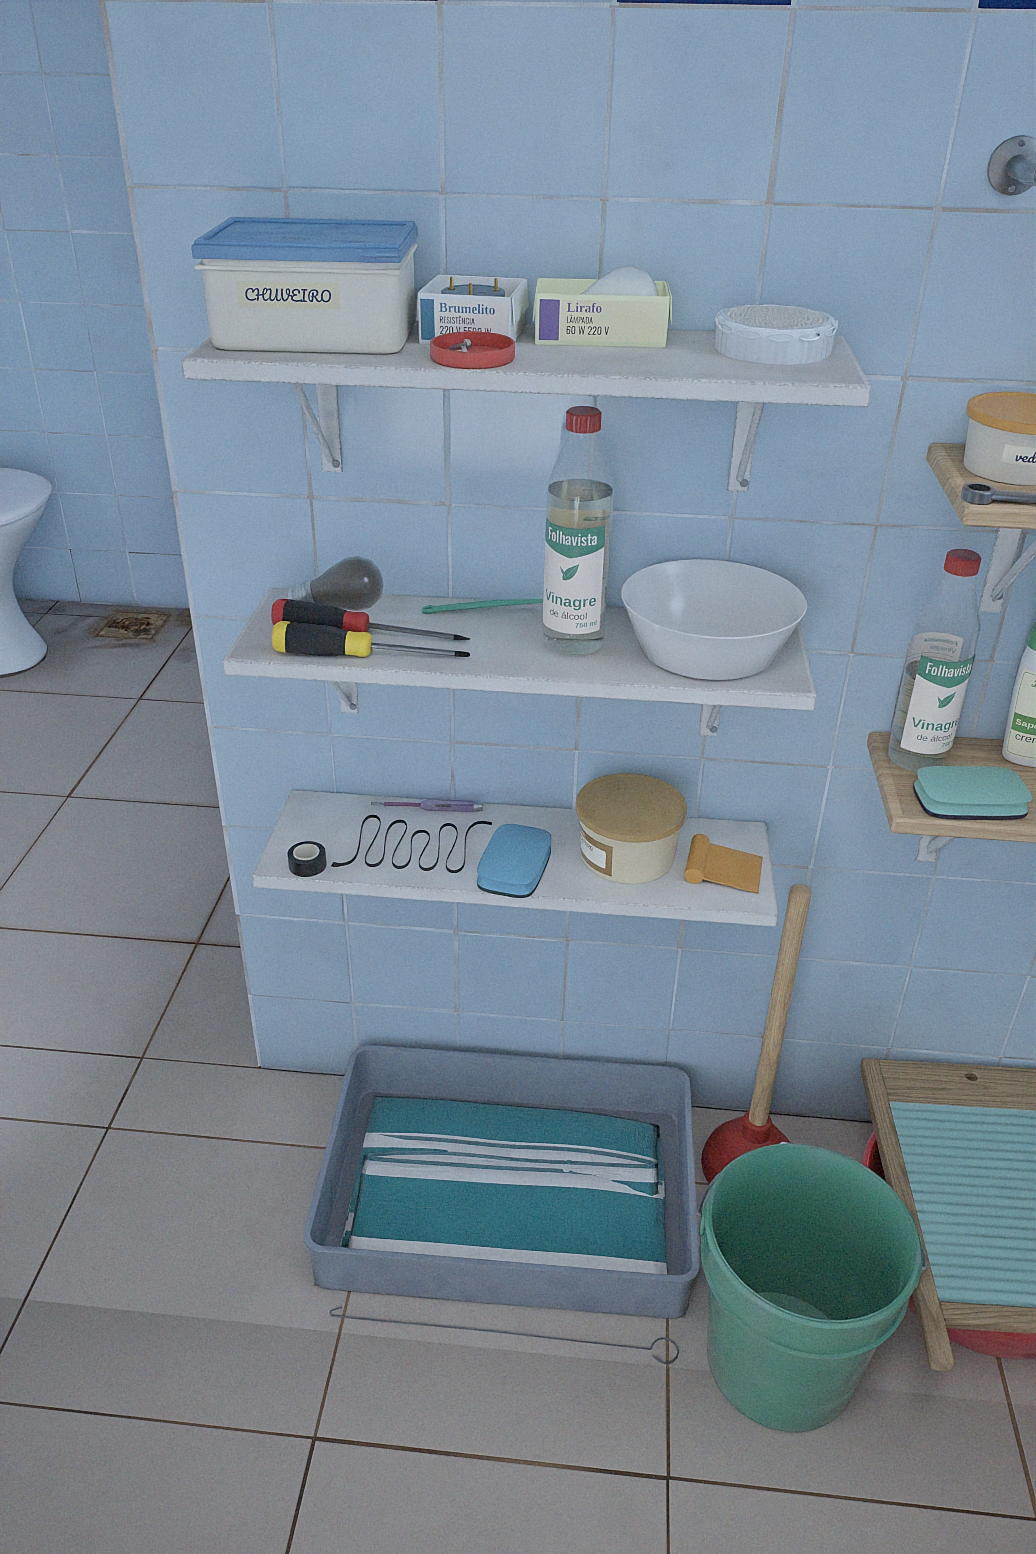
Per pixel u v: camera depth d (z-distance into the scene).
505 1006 1.698
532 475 1.267
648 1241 1.544
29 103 2.522
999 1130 1.561
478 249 1.149
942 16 1.010
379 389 1.234
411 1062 1.739
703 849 1.395
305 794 1.515
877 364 1.169
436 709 1.439
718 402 1.205
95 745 2.580
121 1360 1.432
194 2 1.061
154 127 1.120
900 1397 1.406
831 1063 1.694
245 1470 1.327
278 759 1.503
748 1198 1.415
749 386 1.018
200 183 1.142
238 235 1.067
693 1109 1.762
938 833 1.247
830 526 1.264
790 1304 1.498
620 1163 1.638
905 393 1.182
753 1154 1.381
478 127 1.092
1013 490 1.089
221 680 1.447
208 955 2.028
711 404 1.207
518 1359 1.438
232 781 1.529
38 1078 1.797
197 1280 1.521
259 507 1.319
